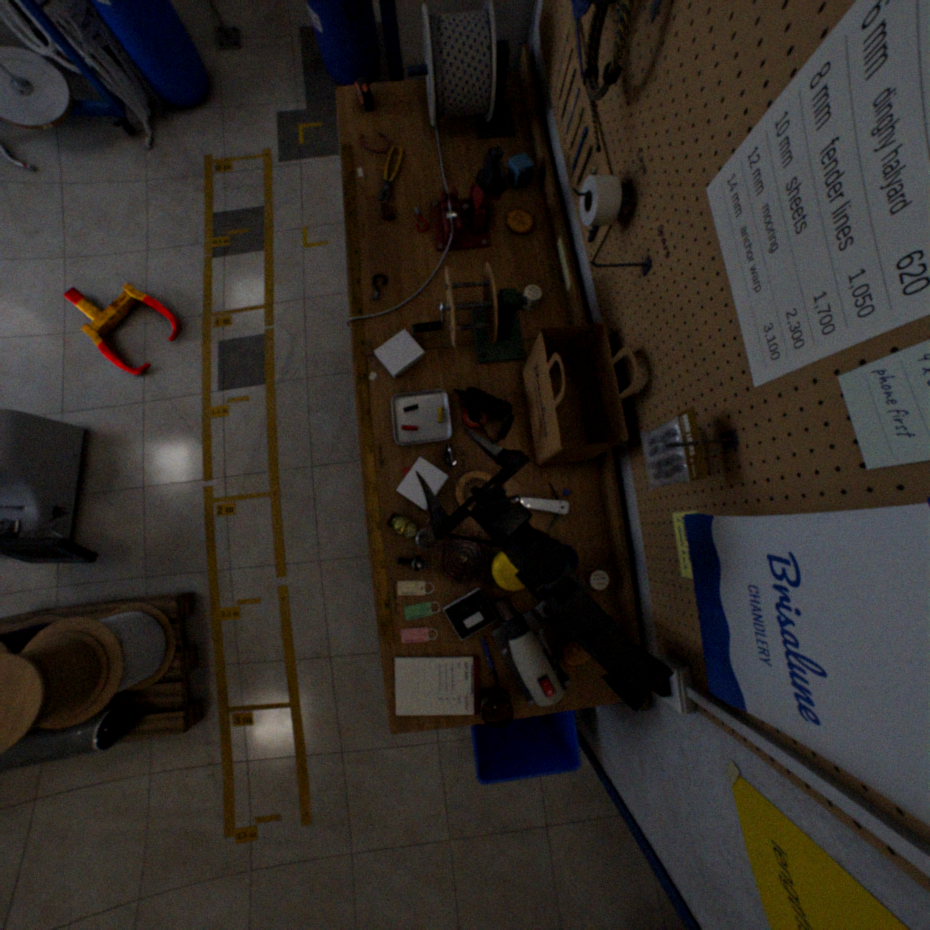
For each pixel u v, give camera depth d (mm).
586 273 1077
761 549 452
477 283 928
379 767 1780
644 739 1017
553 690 838
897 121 344
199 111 2283
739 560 492
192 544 1918
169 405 2019
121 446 1985
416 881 1710
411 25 1189
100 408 2013
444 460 1099
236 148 2250
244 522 1938
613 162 794
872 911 485
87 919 1693
